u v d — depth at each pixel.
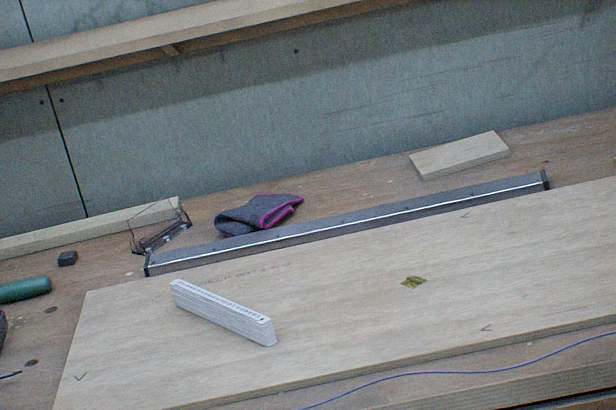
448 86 2.709
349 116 2.734
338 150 2.757
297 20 2.651
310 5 2.547
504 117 2.726
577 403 2.013
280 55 2.698
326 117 2.736
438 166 2.608
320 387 2.095
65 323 2.447
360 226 2.486
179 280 2.371
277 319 2.266
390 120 2.734
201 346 2.248
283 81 2.714
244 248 2.504
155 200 2.802
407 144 2.749
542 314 2.101
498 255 2.280
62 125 2.756
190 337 2.280
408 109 2.726
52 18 2.686
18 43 2.704
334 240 2.453
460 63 2.693
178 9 2.674
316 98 2.724
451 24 2.669
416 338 2.124
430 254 2.333
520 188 2.456
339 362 2.116
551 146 2.604
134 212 2.718
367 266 2.347
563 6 2.652
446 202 2.469
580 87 2.702
